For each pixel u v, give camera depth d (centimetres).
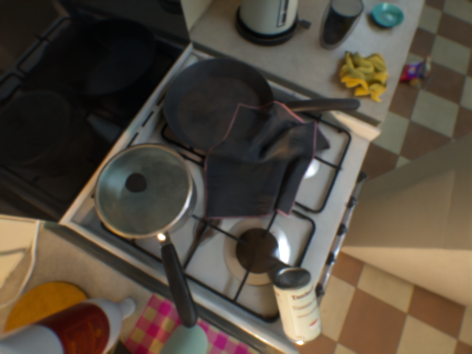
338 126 61.6
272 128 52.8
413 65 164.0
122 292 46.0
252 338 50.1
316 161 58.3
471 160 64.0
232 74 59.9
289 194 52.4
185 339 36.6
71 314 27.6
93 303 32.2
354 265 132.1
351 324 123.3
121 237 51.3
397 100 165.1
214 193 54.8
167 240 41.6
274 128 53.6
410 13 69.1
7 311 44.7
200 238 51.4
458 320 123.9
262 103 58.0
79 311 28.9
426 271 91.0
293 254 52.0
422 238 69.4
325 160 58.7
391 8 68.1
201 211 54.7
